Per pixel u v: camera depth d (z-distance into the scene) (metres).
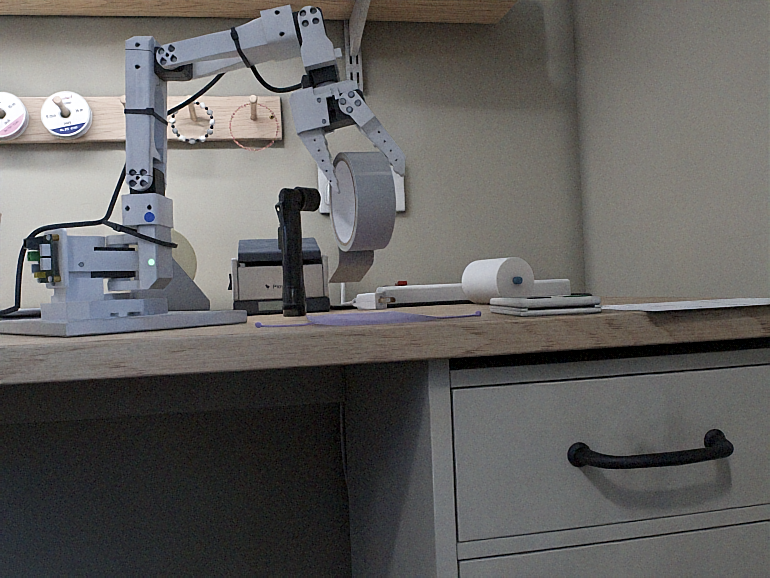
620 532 0.582
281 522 1.149
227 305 1.136
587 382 0.578
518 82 1.228
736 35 0.825
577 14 1.227
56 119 1.046
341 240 0.666
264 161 1.148
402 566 0.695
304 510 1.156
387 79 1.186
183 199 1.124
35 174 1.083
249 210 1.143
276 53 0.658
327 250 1.165
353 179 0.613
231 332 0.517
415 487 0.618
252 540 1.140
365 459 0.918
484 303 0.929
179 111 1.106
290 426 1.153
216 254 1.133
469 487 0.559
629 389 0.584
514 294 0.878
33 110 1.066
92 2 1.037
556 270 1.239
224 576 1.132
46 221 1.086
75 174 1.094
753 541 0.606
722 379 0.601
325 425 1.163
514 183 1.225
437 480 0.554
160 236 0.646
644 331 0.560
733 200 0.847
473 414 0.560
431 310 0.797
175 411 1.048
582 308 0.560
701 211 0.911
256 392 1.069
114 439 1.102
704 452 0.549
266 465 1.145
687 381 0.594
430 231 1.198
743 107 0.821
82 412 1.023
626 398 0.584
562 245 1.241
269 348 0.506
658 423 0.589
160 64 0.633
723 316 0.573
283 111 1.154
